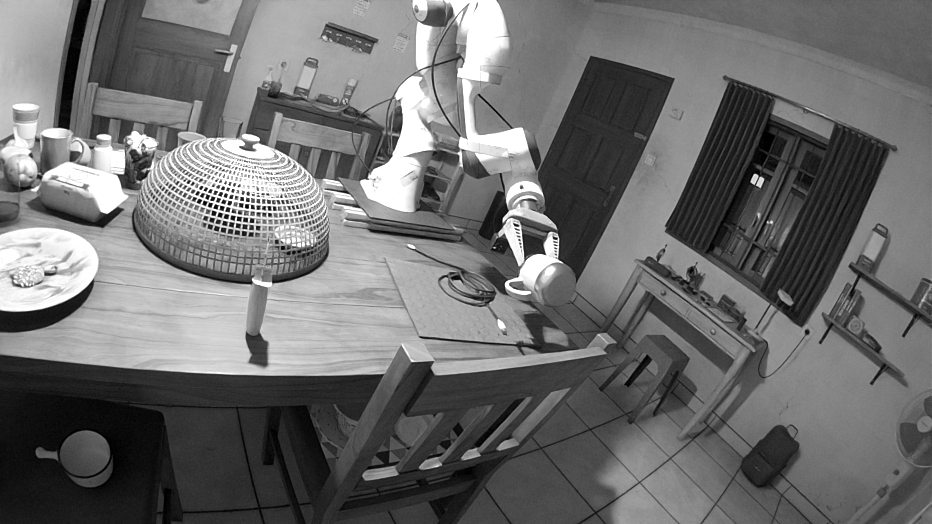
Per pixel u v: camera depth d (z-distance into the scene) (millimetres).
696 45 2597
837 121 1676
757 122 2150
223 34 2022
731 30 2306
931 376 1128
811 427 1685
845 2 1176
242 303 585
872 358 1451
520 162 887
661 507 1441
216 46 2037
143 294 478
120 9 1579
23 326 297
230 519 805
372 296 783
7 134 759
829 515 1410
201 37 1954
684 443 1999
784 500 1666
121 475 430
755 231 2226
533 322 970
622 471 1622
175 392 466
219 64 2119
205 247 667
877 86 1463
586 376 668
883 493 1056
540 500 1327
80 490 361
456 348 738
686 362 2040
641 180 3008
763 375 2040
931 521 560
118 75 1766
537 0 3174
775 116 2094
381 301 781
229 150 678
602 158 3330
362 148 1578
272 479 996
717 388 1885
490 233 4086
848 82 1629
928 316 1115
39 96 925
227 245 709
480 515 1180
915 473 1069
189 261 606
